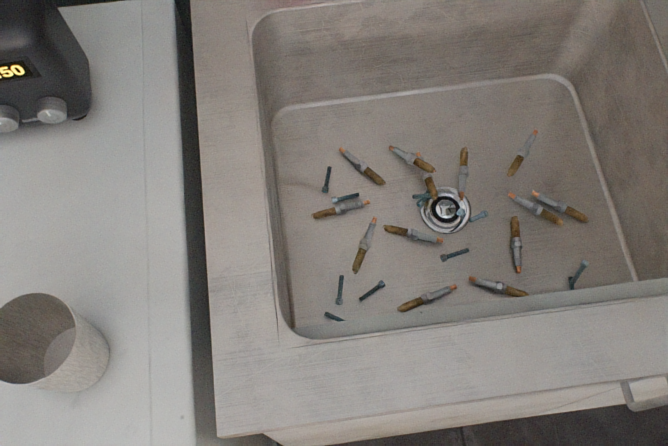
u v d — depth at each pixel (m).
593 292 0.618
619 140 0.794
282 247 0.795
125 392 0.587
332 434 1.010
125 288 0.624
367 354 0.568
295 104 0.891
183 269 0.632
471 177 0.850
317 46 0.782
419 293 0.790
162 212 0.654
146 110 0.701
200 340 0.653
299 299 0.789
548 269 0.800
